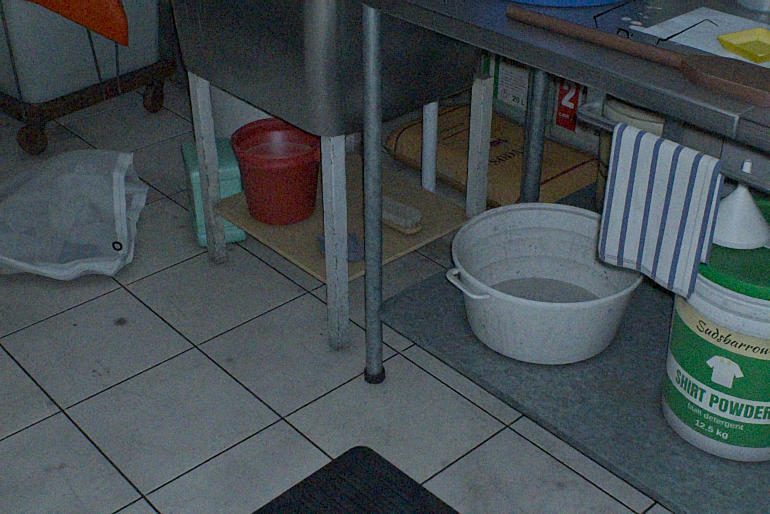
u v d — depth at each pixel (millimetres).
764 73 1300
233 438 2022
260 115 2694
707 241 1306
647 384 1871
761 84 1269
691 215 1279
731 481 1658
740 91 1272
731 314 1540
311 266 2249
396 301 2101
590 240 2096
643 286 2149
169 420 2068
